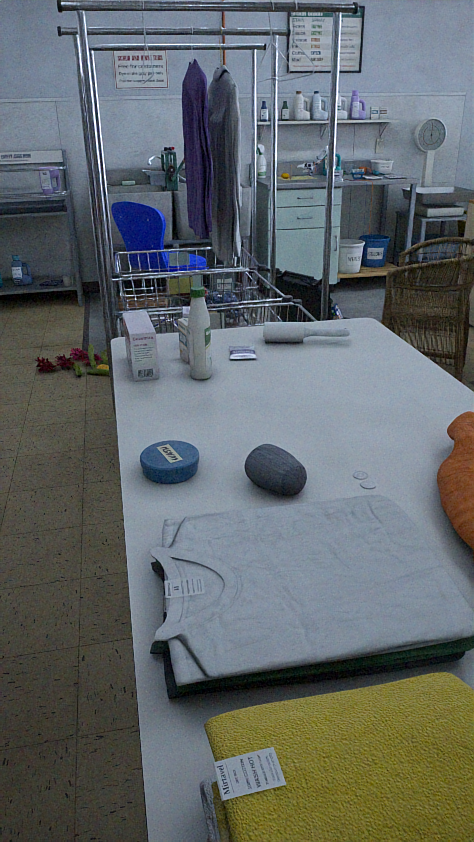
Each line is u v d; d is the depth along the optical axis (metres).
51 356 4.022
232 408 1.268
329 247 2.115
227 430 1.181
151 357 1.388
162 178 4.595
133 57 4.716
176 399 1.313
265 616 0.681
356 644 0.635
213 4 1.741
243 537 0.810
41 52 4.586
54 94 4.721
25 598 2.011
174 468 0.999
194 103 2.354
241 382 1.388
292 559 0.770
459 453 0.966
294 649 0.634
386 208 5.559
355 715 0.484
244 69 4.906
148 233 3.753
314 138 5.237
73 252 4.862
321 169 5.337
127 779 1.454
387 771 0.439
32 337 4.373
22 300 5.254
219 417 1.232
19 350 4.137
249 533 0.817
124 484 1.016
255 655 0.629
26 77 4.636
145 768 0.573
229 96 2.241
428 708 0.486
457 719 0.474
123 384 1.390
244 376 1.419
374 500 0.859
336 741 0.459
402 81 5.177
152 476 1.016
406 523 0.820
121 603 1.984
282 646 0.638
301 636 0.650
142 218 3.709
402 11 4.946
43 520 2.398
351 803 0.420
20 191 4.965
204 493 0.988
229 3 1.749
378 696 0.510
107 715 1.612
